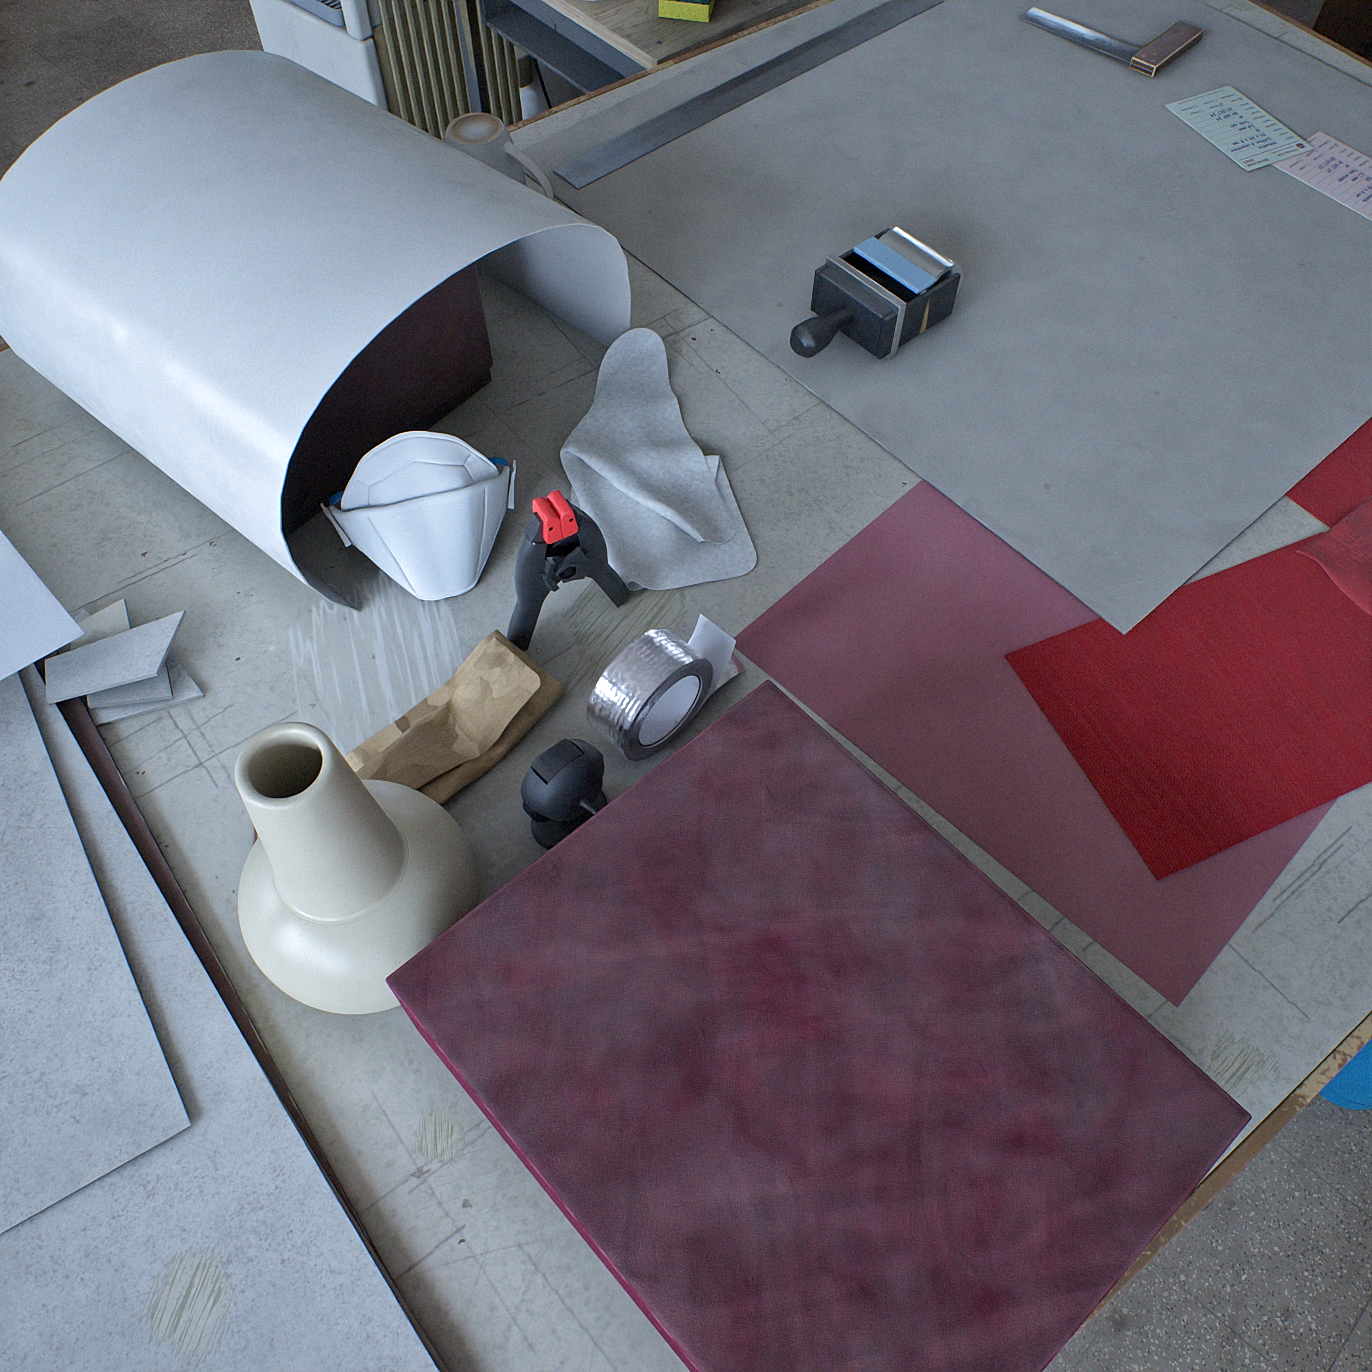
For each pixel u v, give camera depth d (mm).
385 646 998
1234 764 940
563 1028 699
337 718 960
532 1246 752
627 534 1057
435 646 998
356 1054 816
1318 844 905
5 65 3077
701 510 1072
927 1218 644
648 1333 726
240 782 651
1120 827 912
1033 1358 607
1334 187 1343
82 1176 755
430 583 1009
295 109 1032
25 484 1093
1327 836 909
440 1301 734
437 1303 733
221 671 983
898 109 1416
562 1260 748
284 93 1053
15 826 888
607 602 1023
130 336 925
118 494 1086
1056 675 984
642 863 756
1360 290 1248
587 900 742
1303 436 1131
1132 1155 662
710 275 1249
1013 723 961
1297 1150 1638
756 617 1016
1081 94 1439
